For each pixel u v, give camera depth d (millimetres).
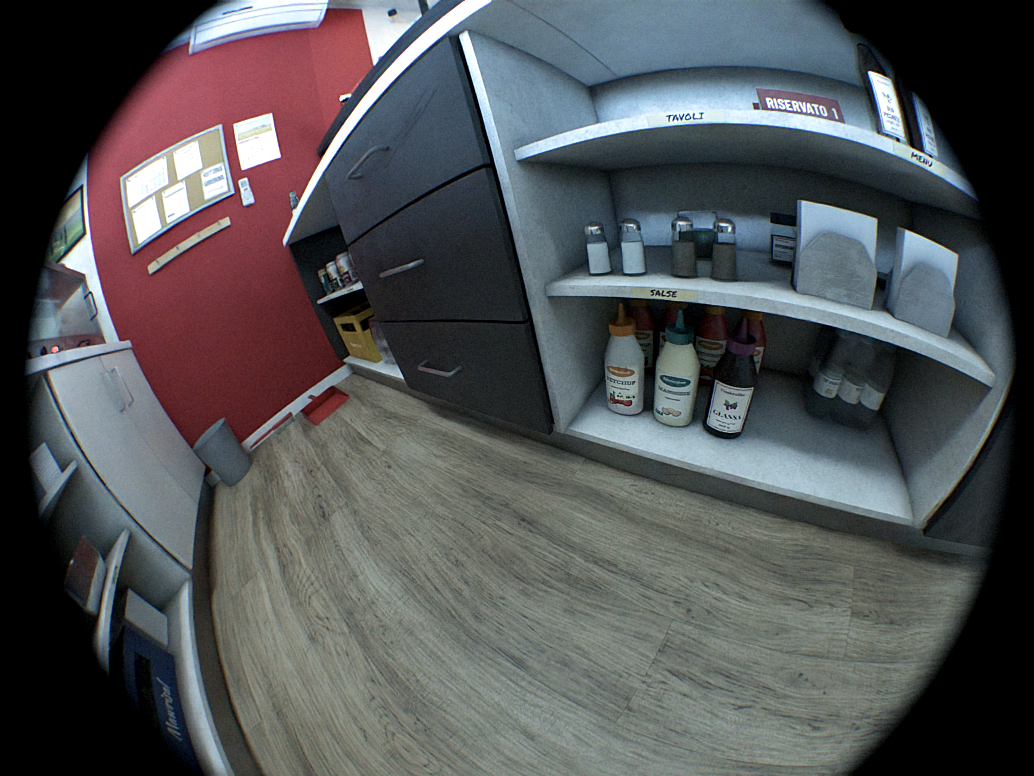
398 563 532
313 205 725
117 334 382
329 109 906
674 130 210
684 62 251
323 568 533
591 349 625
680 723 192
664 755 155
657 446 500
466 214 380
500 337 504
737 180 390
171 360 696
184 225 566
